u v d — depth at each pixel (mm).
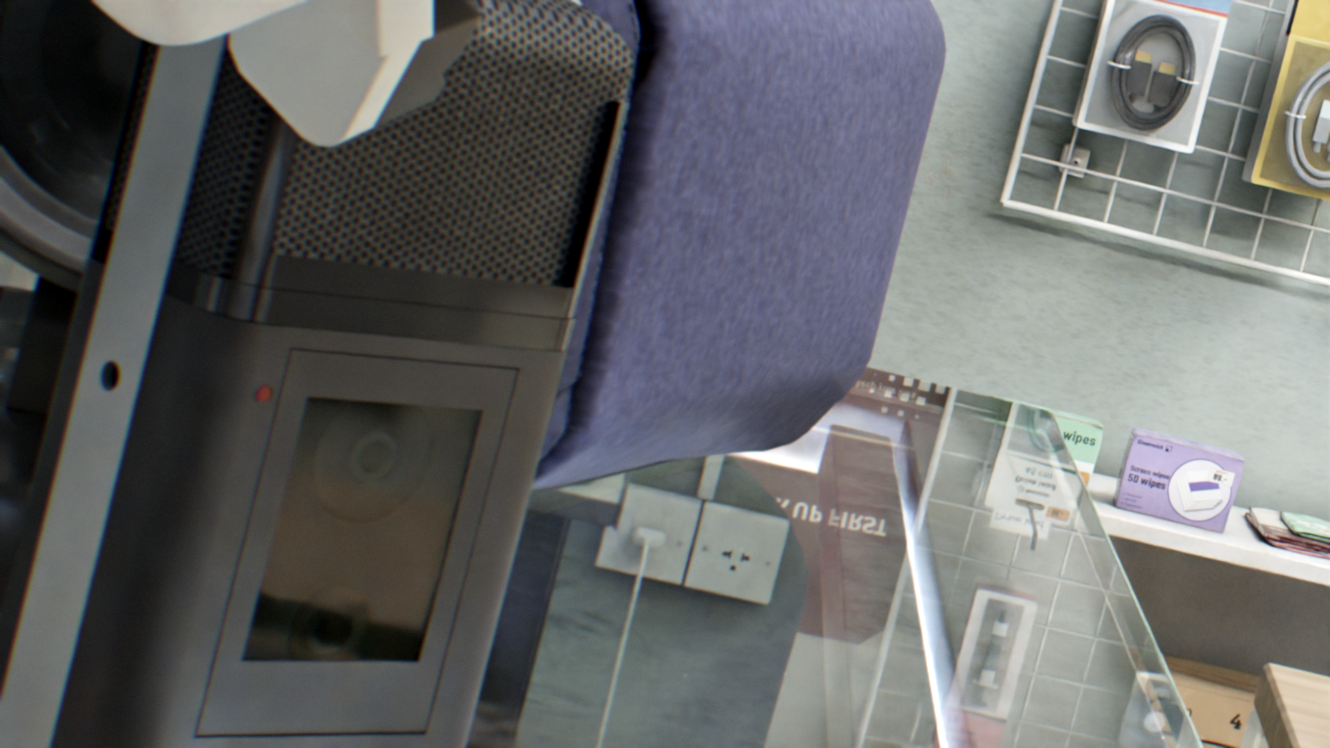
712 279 708
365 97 360
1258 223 3428
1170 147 3324
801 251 757
